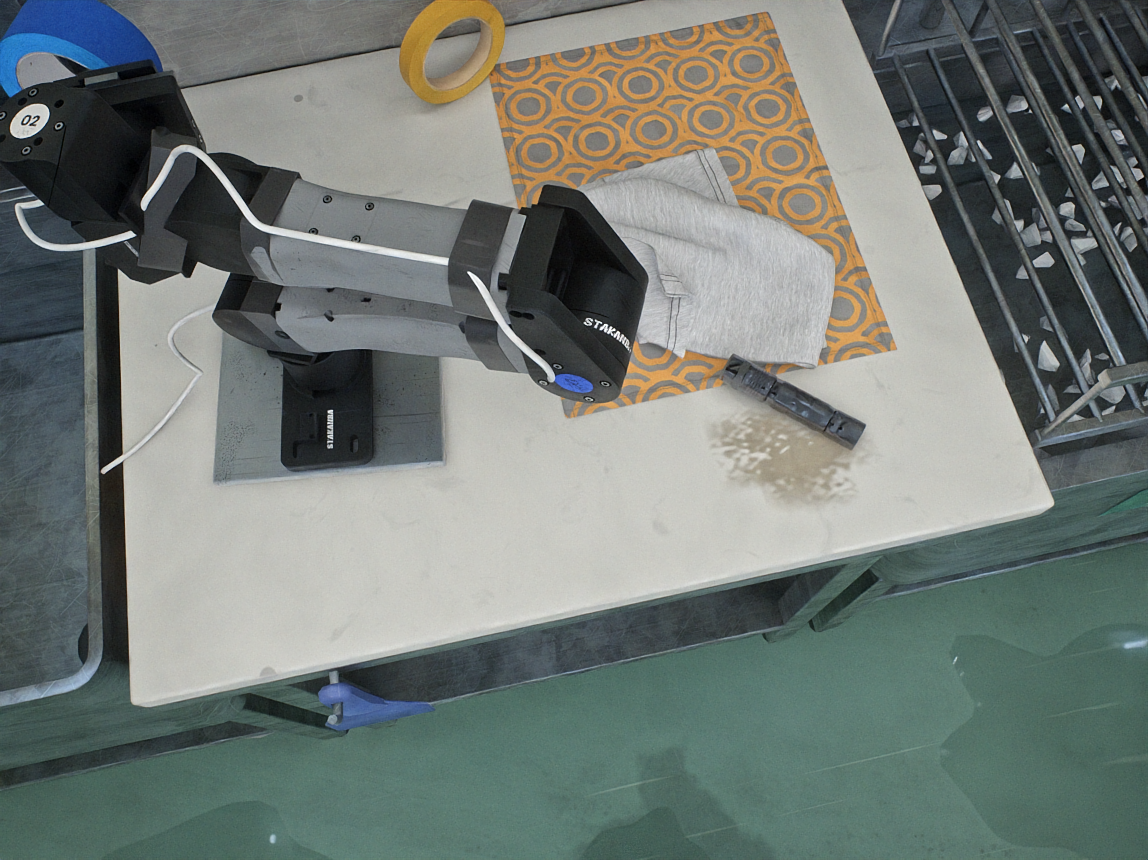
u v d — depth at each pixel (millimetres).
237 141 928
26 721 806
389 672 1348
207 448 806
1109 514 980
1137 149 882
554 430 800
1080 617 1533
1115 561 1565
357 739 1507
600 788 1465
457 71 928
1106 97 907
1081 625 1528
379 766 1490
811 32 951
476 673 1343
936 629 1535
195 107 946
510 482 784
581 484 781
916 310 829
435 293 574
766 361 804
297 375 766
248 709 1070
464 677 1341
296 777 1489
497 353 623
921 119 905
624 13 970
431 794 1472
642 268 617
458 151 913
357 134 925
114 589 787
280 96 947
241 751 1507
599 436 797
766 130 907
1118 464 811
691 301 801
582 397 625
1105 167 877
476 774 1480
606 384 594
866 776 1456
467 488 784
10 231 954
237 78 959
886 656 1523
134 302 864
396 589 754
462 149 913
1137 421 784
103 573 773
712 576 749
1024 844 1411
